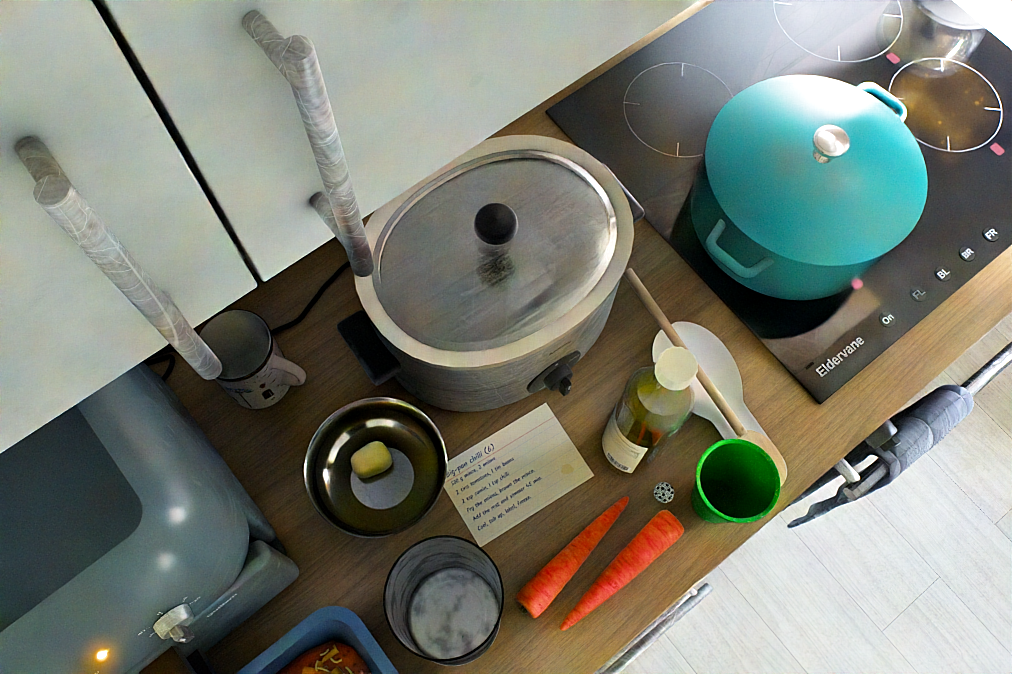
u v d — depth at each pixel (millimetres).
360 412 943
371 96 409
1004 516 1864
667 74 1153
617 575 896
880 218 944
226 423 976
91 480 638
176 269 415
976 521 1860
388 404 936
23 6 263
